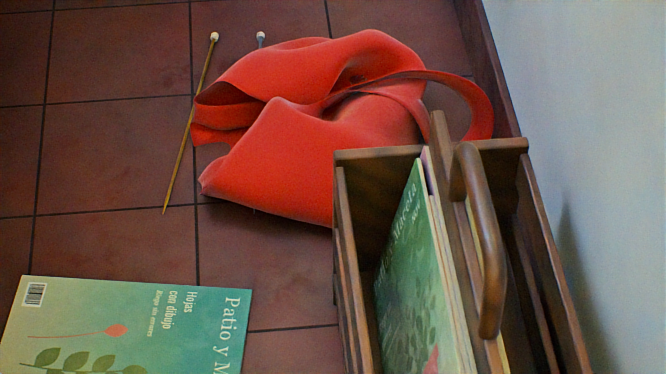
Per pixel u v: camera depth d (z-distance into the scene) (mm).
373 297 1261
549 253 1085
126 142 1512
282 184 1373
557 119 1223
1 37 1650
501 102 1431
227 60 1618
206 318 1320
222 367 1276
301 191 1370
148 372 1271
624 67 994
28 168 1480
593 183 1110
